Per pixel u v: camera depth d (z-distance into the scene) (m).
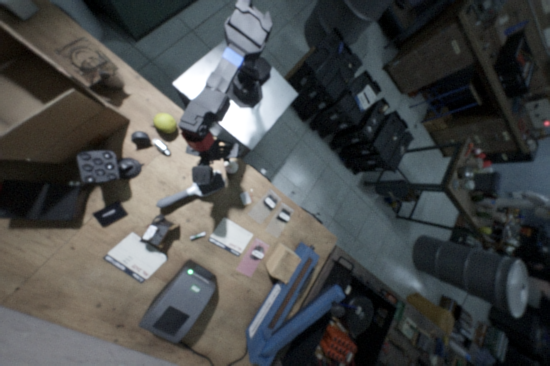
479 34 1.583
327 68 1.311
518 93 1.706
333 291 0.492
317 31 1.644
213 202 0.613
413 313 1.152
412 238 2.417
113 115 0.458
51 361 0.400
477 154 1.416
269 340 0.549
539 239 3.111
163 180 0.555
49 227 0.452
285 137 1.679
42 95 0.452
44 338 0.424
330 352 0.758
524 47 1.739
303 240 0.753
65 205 0.434
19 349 0.385
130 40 1.218
